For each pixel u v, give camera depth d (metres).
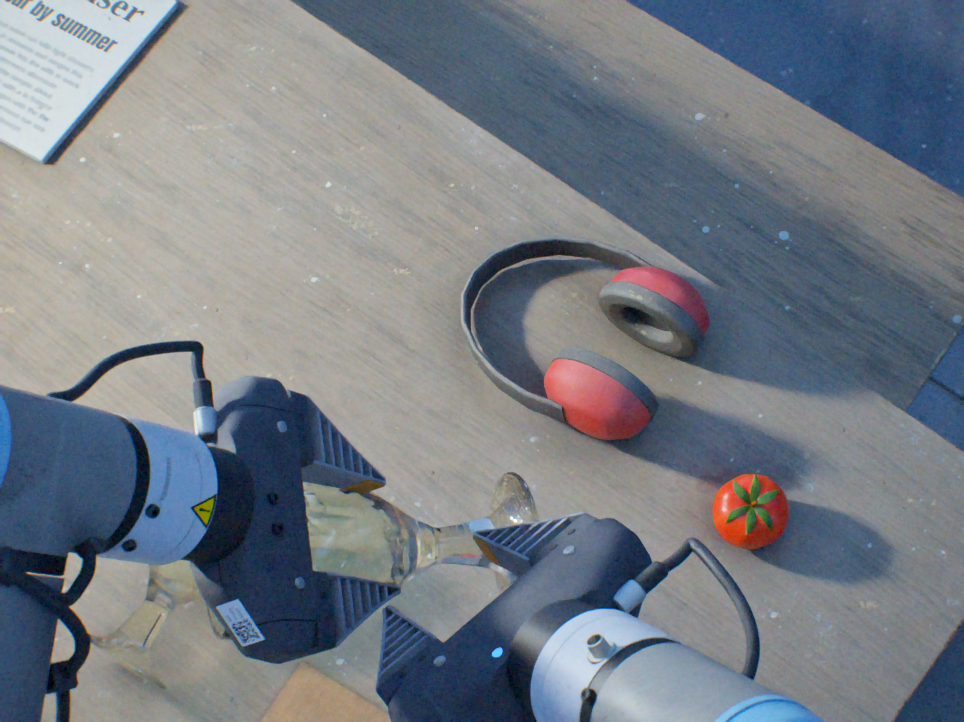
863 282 1.625
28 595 0.602
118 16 1.412
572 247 1.288
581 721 0.615
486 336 1.283
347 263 1.312
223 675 1.163
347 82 1.390
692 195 1.670
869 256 1.638
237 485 0.706
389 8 1.776
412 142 1.363
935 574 1.196
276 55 1.402
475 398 1.259
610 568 0.705
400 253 1.316
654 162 1.688
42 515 0.608
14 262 1.313
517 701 0.685
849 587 1.192
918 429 1.247
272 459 0.745
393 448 1.241
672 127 1.707
